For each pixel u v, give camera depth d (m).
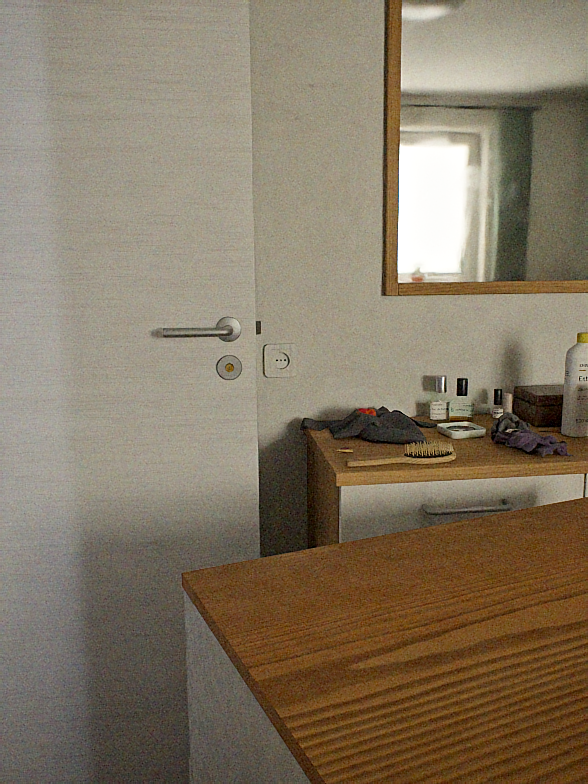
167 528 1.535
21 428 1.466
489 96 1.692
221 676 0.826
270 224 1.686
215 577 0.945
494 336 1.810
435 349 1.795
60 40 1.347
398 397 1.803
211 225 1.434
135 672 1.586
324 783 0.578
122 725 1.605
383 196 1.711
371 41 1.645
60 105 1.367
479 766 0.593
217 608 0.862
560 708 0.668
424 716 0.658
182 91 1.385
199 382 1.487
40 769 1.603
